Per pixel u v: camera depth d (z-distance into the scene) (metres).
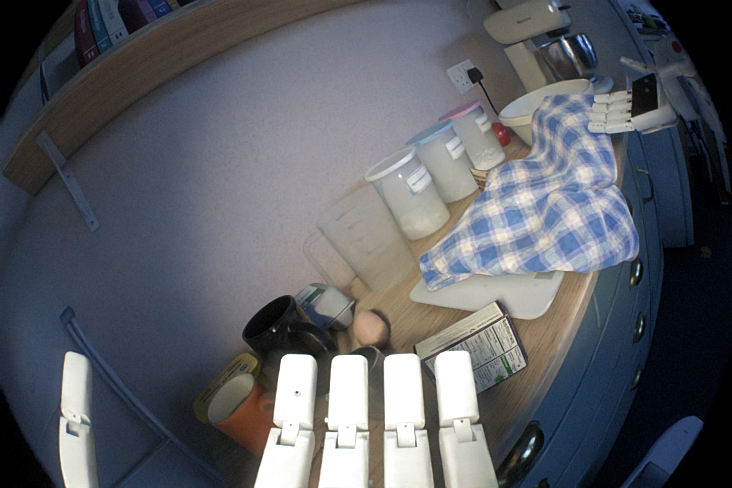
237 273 0.595
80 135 0.384
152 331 0.507
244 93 0.594
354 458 0.097
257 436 0.336
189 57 0.479
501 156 0.754
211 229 0.570
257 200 0.615
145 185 0.503
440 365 0.126
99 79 0.299
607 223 0.343
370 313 0.445
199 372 0.549
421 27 0.847
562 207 0.350
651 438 0.593
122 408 0.458
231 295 0.588
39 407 0.327
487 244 0.414
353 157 0.722
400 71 0.796
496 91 1.018
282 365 0.129
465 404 0.113
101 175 0.454
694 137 1.101
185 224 0.545
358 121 0.729
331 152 0.695
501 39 0.862
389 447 0.102
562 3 0.815
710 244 0.854
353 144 0.722
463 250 0.425
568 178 0.375
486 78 0.993
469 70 0.922
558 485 0.418
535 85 0.898
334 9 0.696
